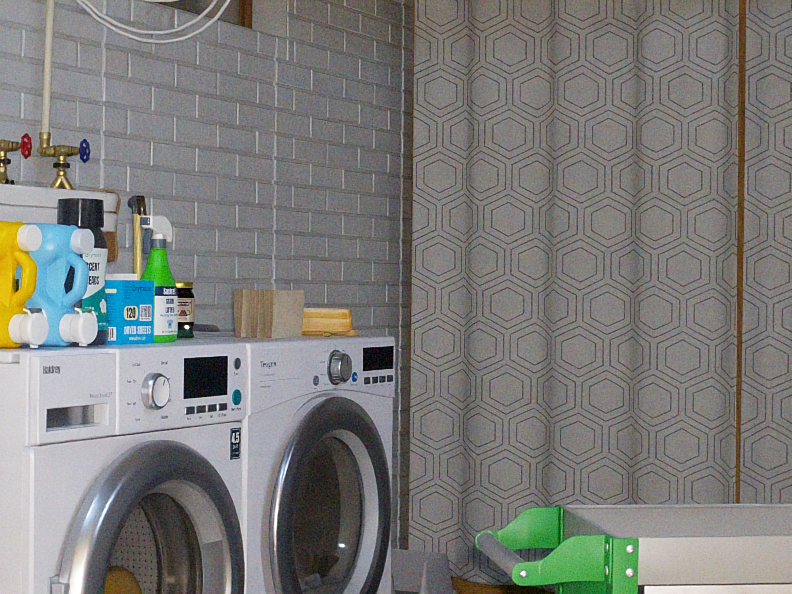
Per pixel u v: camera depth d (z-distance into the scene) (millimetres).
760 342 5618
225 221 5116
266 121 5328
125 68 4643
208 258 5033
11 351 2916
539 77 5971
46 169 4337
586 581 2386
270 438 3598
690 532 2585
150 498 3345
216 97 5072
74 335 3121
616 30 5852
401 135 6202
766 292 5622
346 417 3819
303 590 3792
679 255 5725
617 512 2572
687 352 5732
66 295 3153
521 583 2239
